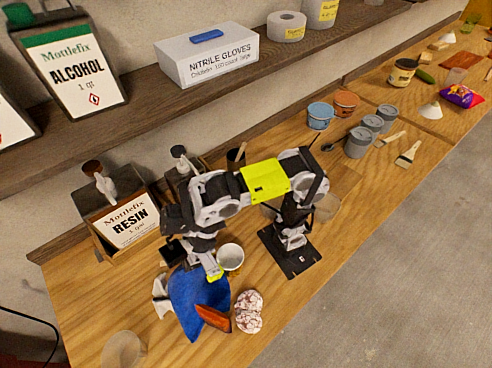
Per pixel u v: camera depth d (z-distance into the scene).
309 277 0.738
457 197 1.975
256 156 1.056
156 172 0.888
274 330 0.654
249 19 0.762
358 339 1.386
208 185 0.458
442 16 1.805
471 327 1.416
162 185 0.913
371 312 1.470
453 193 2.000
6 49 0.459
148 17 0.580
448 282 1.571
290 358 1.336
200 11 0.650
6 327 0.858
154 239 0.810
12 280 0.763
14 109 0.412
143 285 0.730
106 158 0.726
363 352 1.349
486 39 1.731
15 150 0.444
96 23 0.523
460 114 1.218
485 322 1.431
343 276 1.602
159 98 0.541
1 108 0.400
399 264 1.646
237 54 0.591
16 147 0.449
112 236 0.702
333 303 1.503
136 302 0.701
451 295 1.523
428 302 1.500
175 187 0.755
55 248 0.768
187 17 0.638
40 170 0.412
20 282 0.786
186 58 0.521
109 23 0.538
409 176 0.976
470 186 2.042
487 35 1.792
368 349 1.357
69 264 0.773
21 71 0.491
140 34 0.590
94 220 0.626
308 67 1.110
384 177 0.974
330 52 1.152
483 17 1.955
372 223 0.848
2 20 0.434
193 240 0.516
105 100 0.494
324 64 1.179
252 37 0.588
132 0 0.540
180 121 0.823
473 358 1.327
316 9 0.724
